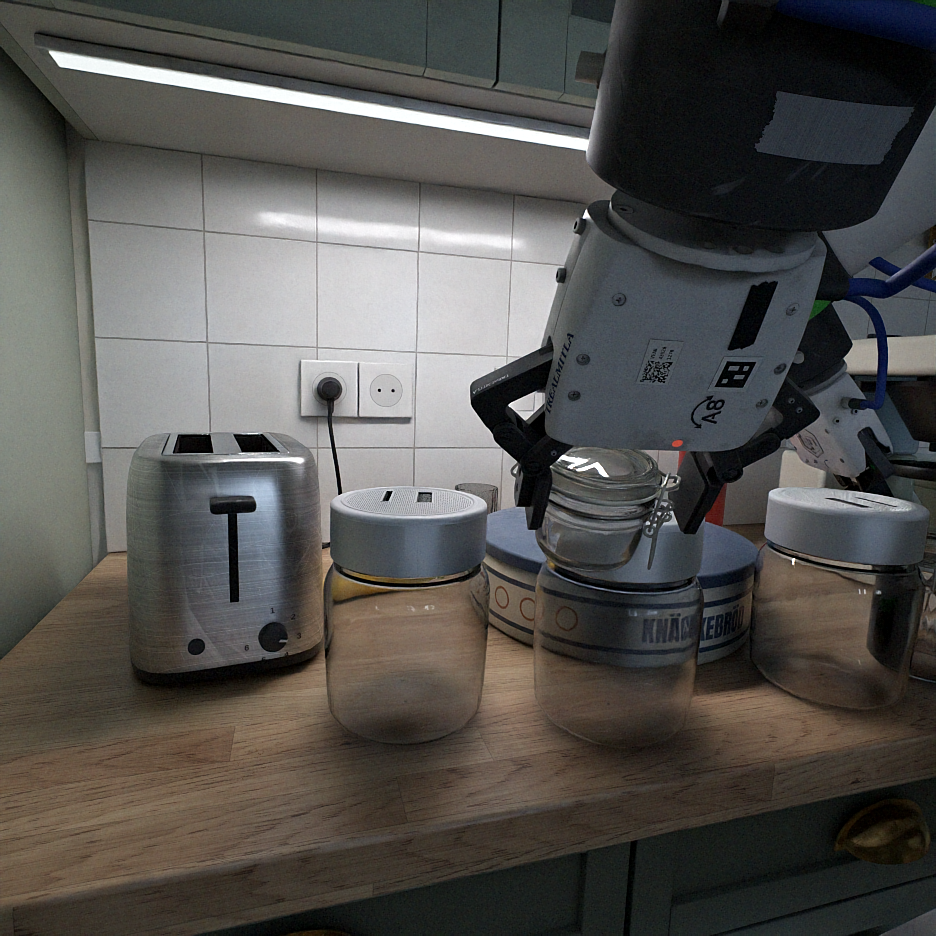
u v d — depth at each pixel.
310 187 0.836
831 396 0.571
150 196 0.783
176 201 0.792
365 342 0.890
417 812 0.359
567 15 0.583
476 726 0.449
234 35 0.512
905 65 0.147
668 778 0.398
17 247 0.616
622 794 0.384
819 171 0.162
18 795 0.362
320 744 0.421
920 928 0.335
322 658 0.548
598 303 0.220
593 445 0.270
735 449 0.283
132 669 0.516
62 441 0.731
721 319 0.221
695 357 0.233
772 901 0.496
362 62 0.548
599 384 0.243
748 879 0.494
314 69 0.563
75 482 0.773
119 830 0.337
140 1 0.485
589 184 0.862
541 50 0.581
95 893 0.299
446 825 0.351
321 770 0.393
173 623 0.475
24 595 0.625
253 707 0.464
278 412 0.870
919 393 0.758
